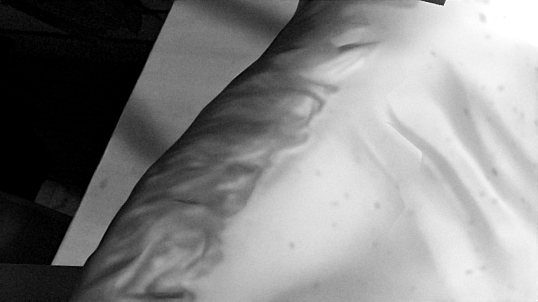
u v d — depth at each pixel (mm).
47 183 1924
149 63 435
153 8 1531
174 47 429
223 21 417
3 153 1263
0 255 544
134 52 1788
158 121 418
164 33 436
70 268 187
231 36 411
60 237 561
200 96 409
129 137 425
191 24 428
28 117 1282
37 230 555
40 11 1044
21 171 1277
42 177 1585
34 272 181
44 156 1584
